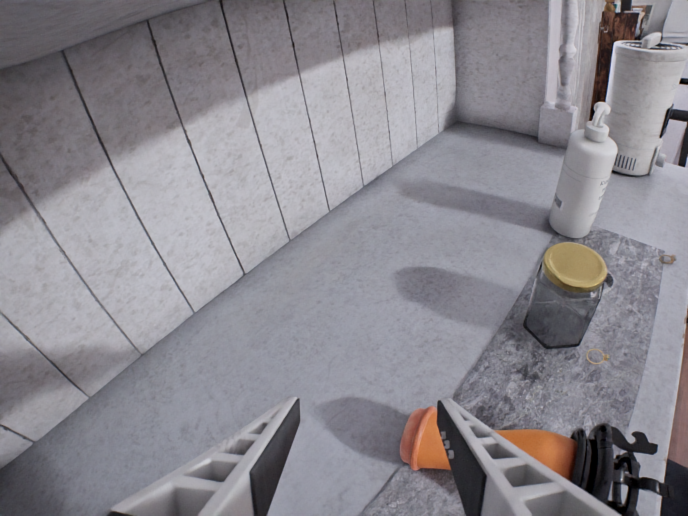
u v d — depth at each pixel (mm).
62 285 337
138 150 362
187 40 355
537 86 697
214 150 436
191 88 383
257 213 523
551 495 59
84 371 382
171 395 392
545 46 632
